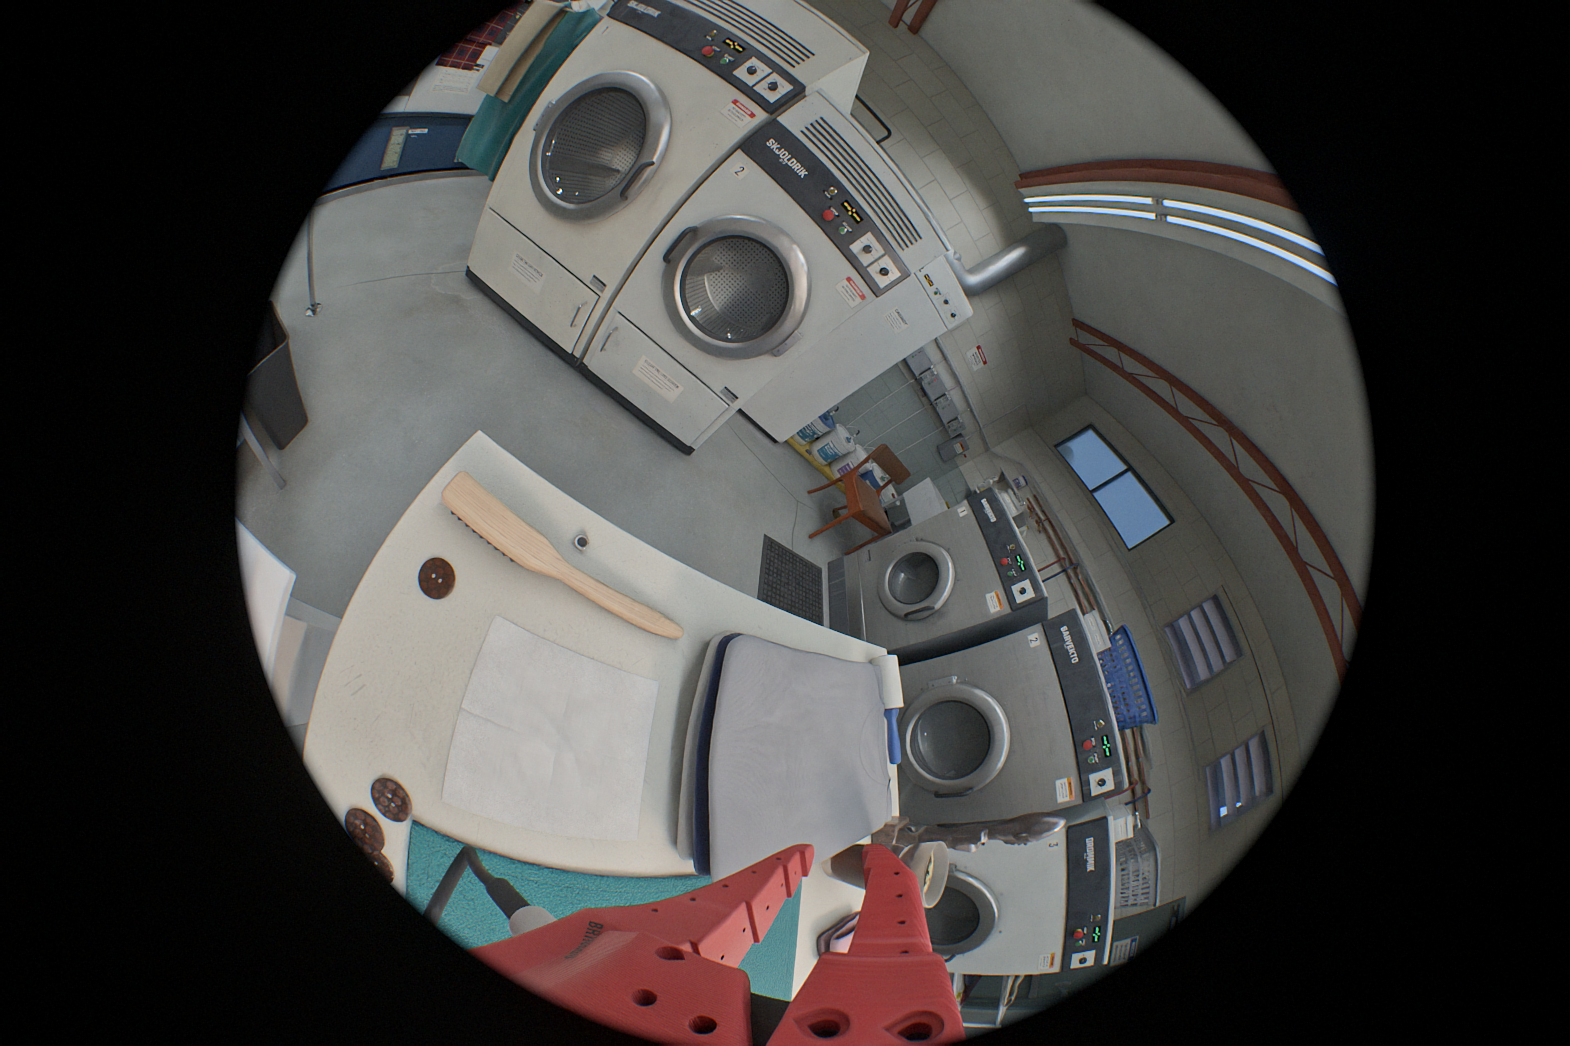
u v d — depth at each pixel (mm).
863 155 593
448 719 71
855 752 295
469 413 673
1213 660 609
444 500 116
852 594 1939
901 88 772
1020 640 1067
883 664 486
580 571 202
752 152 583
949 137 1027
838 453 2870
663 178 621
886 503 3195
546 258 734
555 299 881
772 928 95
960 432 3046
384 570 71
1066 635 913
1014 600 1187
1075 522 2055
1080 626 885
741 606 358
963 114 844
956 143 1054
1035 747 726
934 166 1238
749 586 1544
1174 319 749
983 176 1211
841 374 1999
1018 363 2376
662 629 247
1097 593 1578
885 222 777
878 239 820
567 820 90
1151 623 1150
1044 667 915
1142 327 1089
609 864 84
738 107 445
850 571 2071
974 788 748
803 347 1164
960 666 1198
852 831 206
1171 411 990
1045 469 2536
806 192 703
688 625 287
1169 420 1226
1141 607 1274
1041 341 2162
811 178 663
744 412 2297
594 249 775
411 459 439
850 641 502
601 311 981
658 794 158
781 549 1901
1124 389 1696
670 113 419
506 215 525
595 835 96
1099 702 644
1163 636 1024
